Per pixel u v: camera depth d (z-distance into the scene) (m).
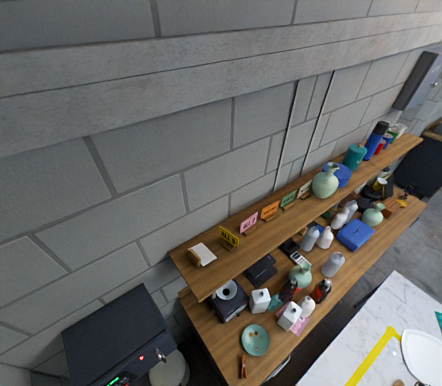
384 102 1.512
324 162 1.491
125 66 0.452
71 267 0.711
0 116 0.385
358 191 1.996
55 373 1.020
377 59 1.111
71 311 0.836
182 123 0.648
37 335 0.803
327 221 1.783
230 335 1.195
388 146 1.664
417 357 1.299
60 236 0.623
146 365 0.937
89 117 0.466
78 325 0.879
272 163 1.088
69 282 0.745
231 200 1.060
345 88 1.088
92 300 0.875
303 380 1.216
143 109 0.525
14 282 0.622
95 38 0.423
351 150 1.358
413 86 1.498
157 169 0.691
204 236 1.046
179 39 0.483
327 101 1.058
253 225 1.080
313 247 1.605
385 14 0.931
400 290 1.585
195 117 0.663
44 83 0.394
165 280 1.130
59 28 0.387
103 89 0.452
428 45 1.394
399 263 2.528
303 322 1.247
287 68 0.730
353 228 1.632
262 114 0.834
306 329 1.223
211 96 0.617
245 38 0.576
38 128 0.426
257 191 1.163
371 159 1.535
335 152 1.505
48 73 0.390
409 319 1.450
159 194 0.758
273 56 0.665
